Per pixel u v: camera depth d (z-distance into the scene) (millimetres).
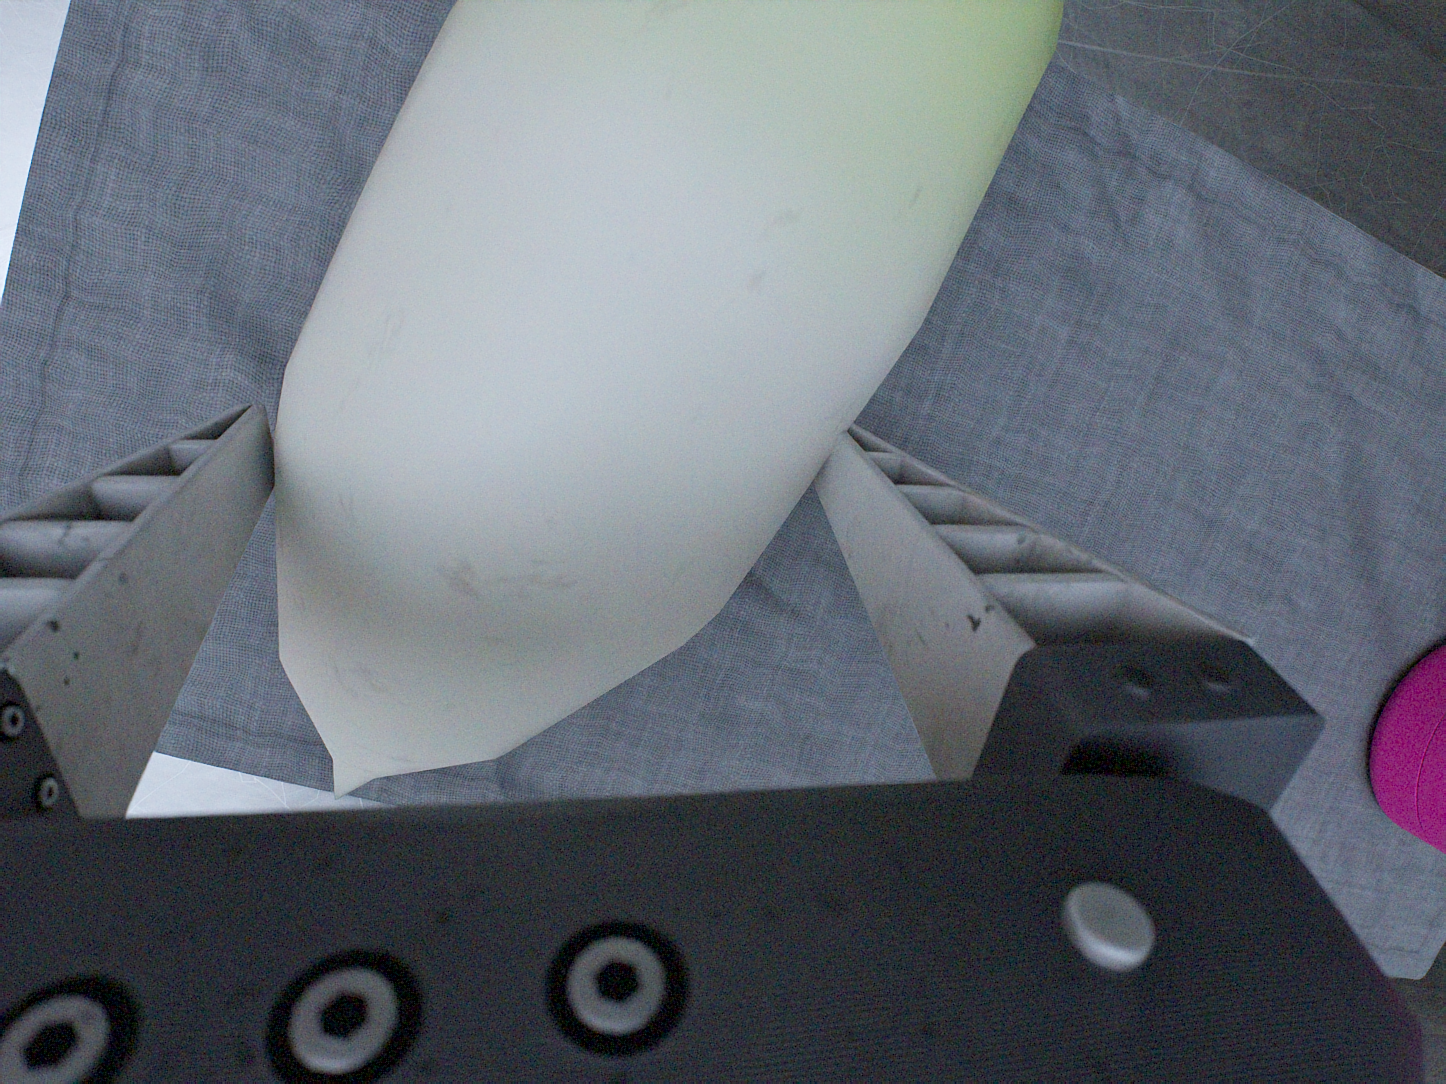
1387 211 224
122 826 54
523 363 111
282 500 127
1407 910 290
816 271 118
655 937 50
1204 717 78
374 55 169
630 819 58
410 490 115
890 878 56
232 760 196
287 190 172
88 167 163
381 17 167
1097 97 200
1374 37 211
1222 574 239
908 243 124
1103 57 199
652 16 105
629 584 128
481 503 115
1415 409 240
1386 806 261
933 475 128
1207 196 211
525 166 108
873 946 51
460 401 112
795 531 211
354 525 118
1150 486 227
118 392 174
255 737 196
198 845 52
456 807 59
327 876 51
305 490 121
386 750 141
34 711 71
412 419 113
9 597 79
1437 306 233
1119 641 104
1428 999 307
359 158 173
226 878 50
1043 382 214
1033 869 58
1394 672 261
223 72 164
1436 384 239
